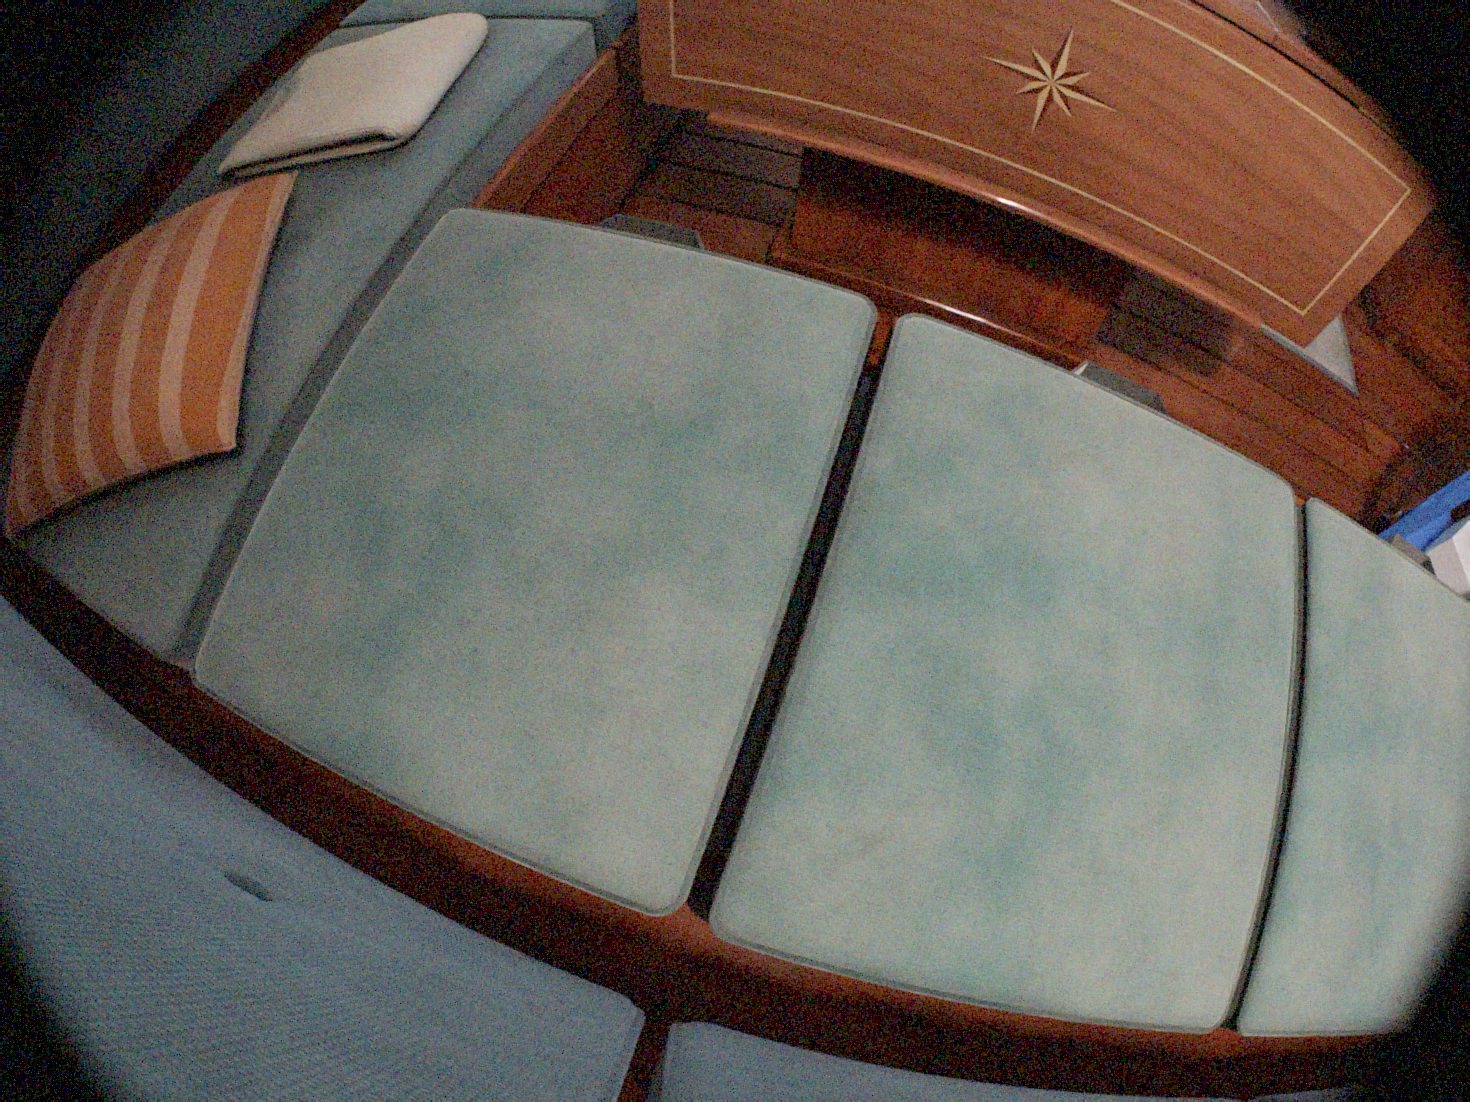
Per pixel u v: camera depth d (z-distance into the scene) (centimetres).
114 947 9.1
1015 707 49.2
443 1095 12.4
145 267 49.4
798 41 66.2
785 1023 50.6
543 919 52.9
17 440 46.2
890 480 54.3
